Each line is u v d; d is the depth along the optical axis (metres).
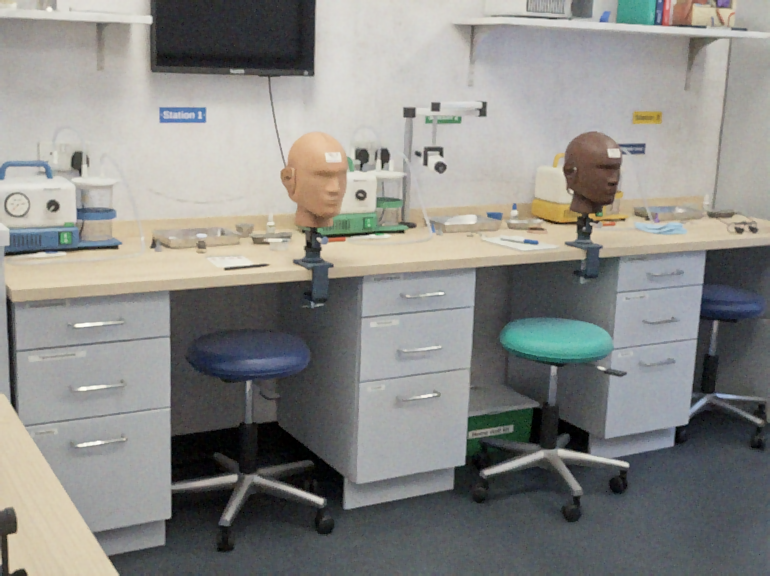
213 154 3.304
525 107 3.840
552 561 2.890
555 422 3.321
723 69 4.272
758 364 4.107
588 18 3.576
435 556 2.893
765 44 4.098
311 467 3.256
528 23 3.413
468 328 3.177
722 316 3.758
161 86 3.181
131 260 2.852
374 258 3.008
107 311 2.629
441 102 3.418
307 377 3.336
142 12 3.110
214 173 3.318
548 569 2.844
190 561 2.813
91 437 2.675
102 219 2.954
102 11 2.911
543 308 3.781
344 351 3.097
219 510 3.129
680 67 4.159
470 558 2.890
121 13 2.942
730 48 4.267
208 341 2.989
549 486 3.397
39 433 2.608
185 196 3.288
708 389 3.962
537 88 3.848
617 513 3.214
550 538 3.029
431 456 3.208
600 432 3.558
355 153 3.524
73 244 2.905
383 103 3.556
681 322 3.608
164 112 3.199
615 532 3.083
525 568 2.845
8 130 2.996
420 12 3.554
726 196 4.323
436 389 3.166
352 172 3.362
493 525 3.099
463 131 3.732
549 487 3.389
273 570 2.782
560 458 3.347
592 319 3.552
